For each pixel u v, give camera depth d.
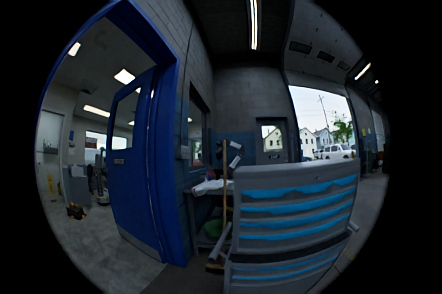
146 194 0.821
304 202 0.289
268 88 2.694
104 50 0.705
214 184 1.049
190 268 0.741
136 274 0.447
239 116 2.823
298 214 0.295
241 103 2.833
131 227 0.894
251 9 0.938
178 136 1.027
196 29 1.467
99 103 2.110
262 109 2.706
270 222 0.325
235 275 0.282
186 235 0.955
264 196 0.341
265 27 1.684
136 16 0.262
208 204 1.838
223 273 0.652
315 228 0.249
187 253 0.886
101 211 1.465
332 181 0.251
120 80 1.548
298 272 0.178
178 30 0.837
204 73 2.003
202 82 1.842
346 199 0.207
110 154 1.058
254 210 0.347
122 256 0.622
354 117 1.775
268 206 0.334
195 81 1.487
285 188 0.322
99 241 0.642
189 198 1.040
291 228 0.296
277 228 0.316
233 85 2.910
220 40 2.463
